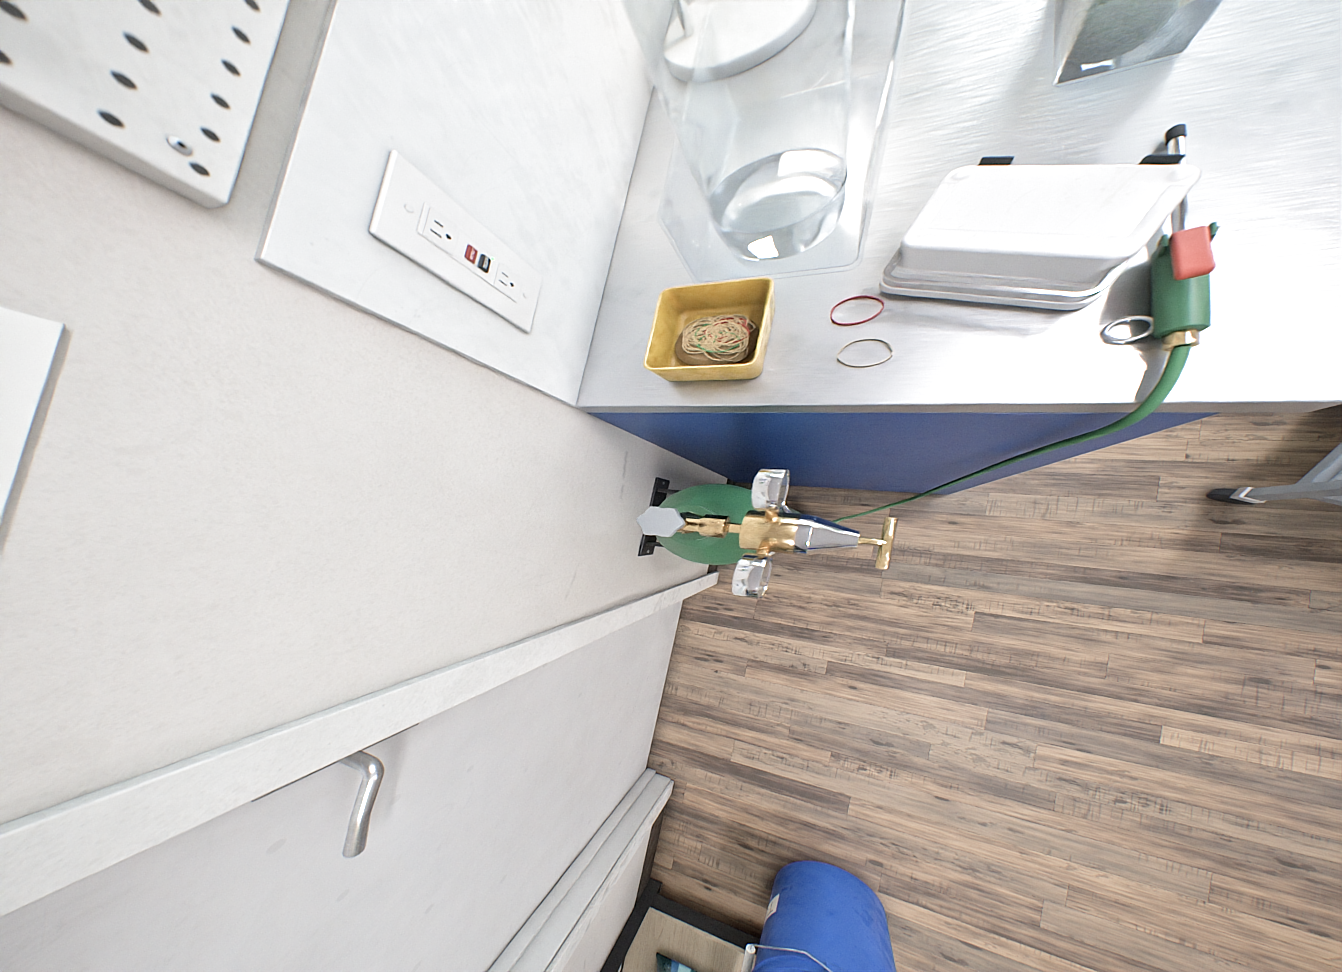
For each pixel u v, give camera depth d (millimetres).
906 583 1144
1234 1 340
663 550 883
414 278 306
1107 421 380
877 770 1109
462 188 327
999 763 1026
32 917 256
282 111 232
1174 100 345
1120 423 341
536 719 712
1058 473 1063
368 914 476
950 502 1135
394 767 472
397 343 312
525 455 456
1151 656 959
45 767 199
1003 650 1053
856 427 487
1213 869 883
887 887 1068
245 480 247
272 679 278
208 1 190
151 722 229
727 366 395
